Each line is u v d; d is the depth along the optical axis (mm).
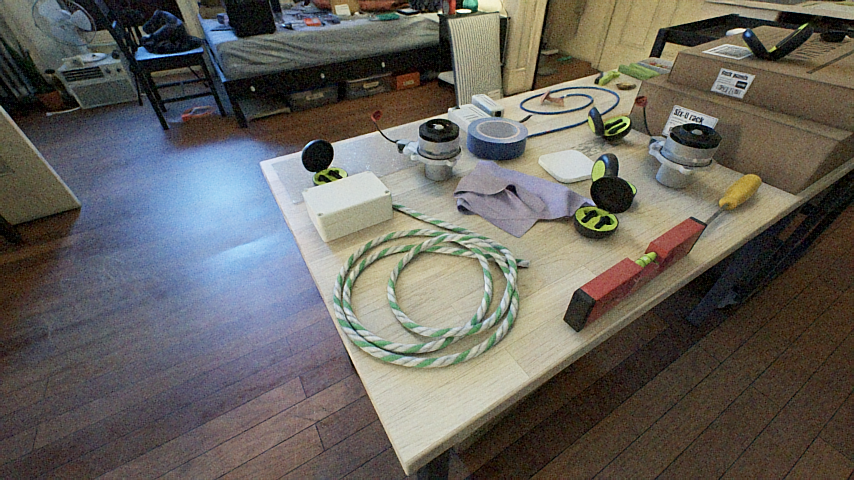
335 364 1165
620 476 917
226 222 1738
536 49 2857
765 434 987
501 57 2823
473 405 335
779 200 571
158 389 1111
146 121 2676
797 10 1818
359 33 2627
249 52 2343
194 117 2710
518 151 679
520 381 352
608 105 876
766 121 578
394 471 934
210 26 2594
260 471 938
